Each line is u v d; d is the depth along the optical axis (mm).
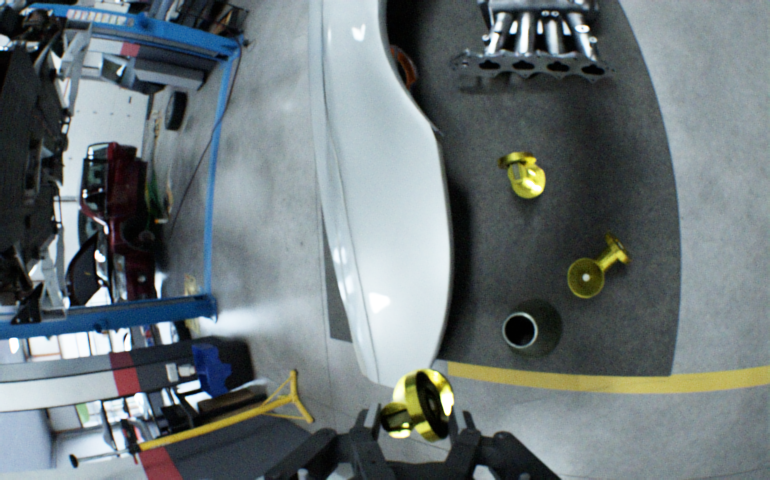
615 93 328
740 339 551
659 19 671
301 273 2094
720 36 488
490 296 474
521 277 441
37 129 1273
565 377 1043
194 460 1613
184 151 3978
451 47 493
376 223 439
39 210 1558
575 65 331
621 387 884
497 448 138
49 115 1463
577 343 382
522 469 111
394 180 414
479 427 1283
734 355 561
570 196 389
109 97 6254
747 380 492
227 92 2966
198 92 3697
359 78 438
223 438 1961
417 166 388
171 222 4443
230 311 2918
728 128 570
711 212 664
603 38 322
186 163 3877
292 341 2208
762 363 450
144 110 7187
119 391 1989
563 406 1036
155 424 4686
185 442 1812
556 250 405
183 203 3939
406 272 418
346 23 460
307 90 2026
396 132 399
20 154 877
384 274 440
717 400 581
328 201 523
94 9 1559
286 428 2202
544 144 408
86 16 1525
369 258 453
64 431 4527
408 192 403
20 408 1148
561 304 400
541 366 416
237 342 2760
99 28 1734
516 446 131
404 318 429
